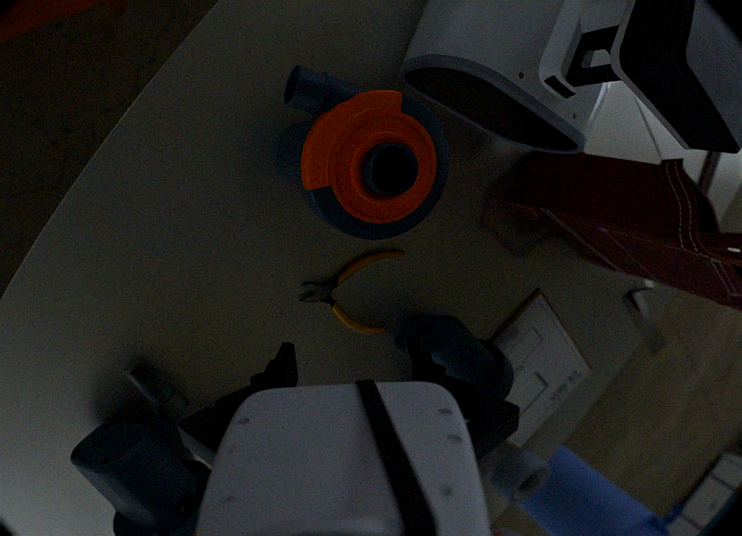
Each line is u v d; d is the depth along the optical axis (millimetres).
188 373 366
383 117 238
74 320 304
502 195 461
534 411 676
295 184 317
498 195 458
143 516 297
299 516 105
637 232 339
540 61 286
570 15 274
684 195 310
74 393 323
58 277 288
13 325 283
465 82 303
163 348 346
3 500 319
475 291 499
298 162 242
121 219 295
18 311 282
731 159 725
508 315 547
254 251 352
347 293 413
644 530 1652
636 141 545
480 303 512
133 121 275
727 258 280
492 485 721
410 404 164
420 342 416
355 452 132
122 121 271
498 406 183
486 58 269
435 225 433
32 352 296
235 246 343
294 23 297
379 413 151
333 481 118
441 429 146
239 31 283
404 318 462
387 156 270
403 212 268
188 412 380
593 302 640
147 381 329
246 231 343
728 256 289
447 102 369
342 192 244
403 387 180
